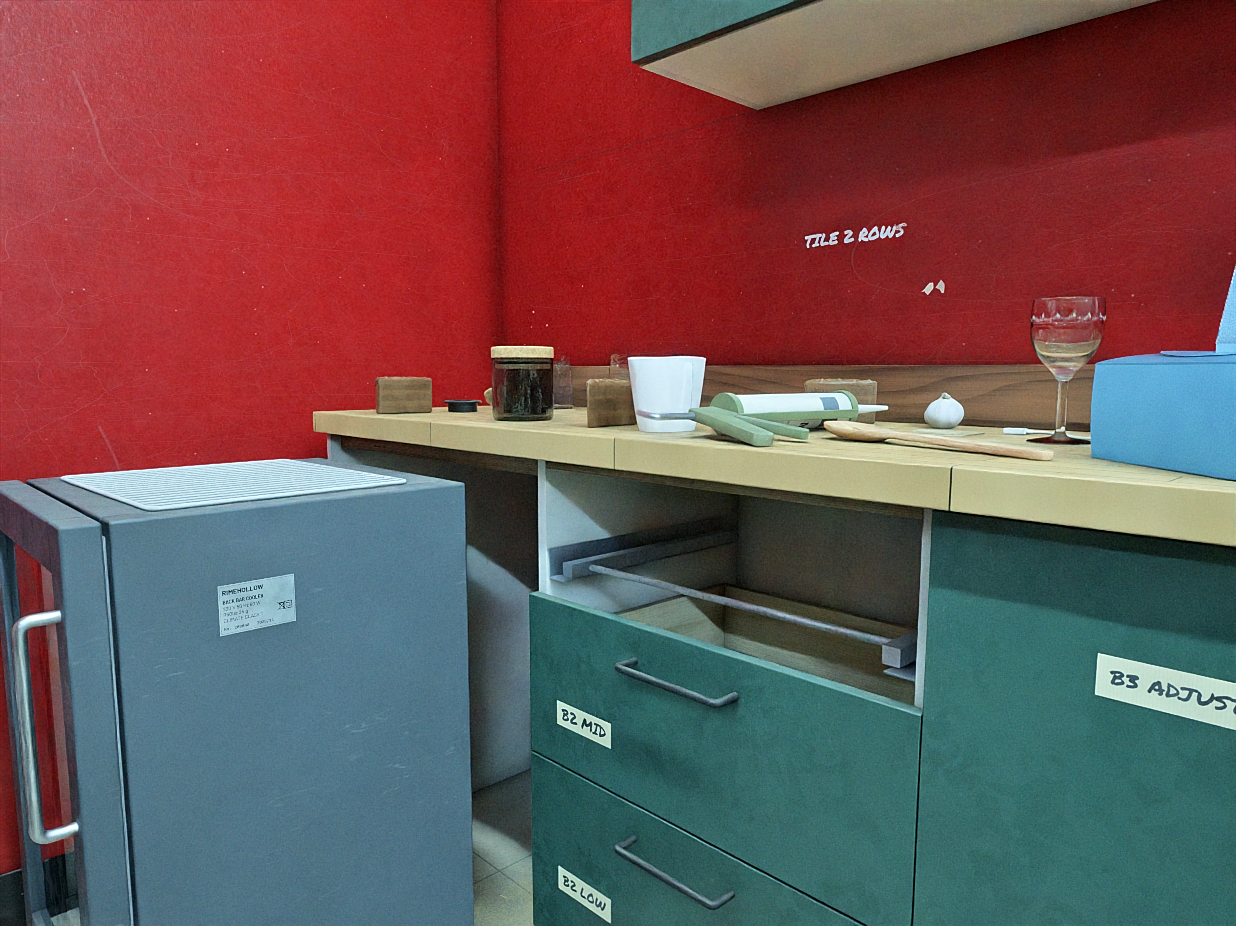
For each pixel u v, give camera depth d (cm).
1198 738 62.1
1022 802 71.9
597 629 110.2
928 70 125.2
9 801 144.1
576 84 180.4
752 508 148.6
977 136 120.9
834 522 136.7
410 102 185.1
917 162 127.6
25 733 86.9
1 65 134.6
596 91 176.2
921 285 128.7
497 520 192.3
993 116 119.0
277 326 169.0
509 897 155.8
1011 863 73.0
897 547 129.1
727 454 88.8
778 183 145.8
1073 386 112.4
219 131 158.2
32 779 87.6
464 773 124.2
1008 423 118.9
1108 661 66.0
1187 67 102.2
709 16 114.1
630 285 173.7
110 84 145.3
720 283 156.7
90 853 90.2
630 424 123.1
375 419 143.8
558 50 183.7
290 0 165.2
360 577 109.6
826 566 138.5
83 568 87.4
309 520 104.1
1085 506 64.0
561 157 185.8
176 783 95.7
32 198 139.0
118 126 146.7
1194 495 58.9
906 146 128.6
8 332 138.3
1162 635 63.2
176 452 157.8
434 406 196.1
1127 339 109.3
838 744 84.8
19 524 102.1
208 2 155.0
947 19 109.2
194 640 95.8
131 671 91.4
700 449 91.5
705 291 159.5
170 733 94.8
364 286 181.3
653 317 169.8
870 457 78.5
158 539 92.2
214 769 98.6
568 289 187.8
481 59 196.8
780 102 143.2
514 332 203.4
